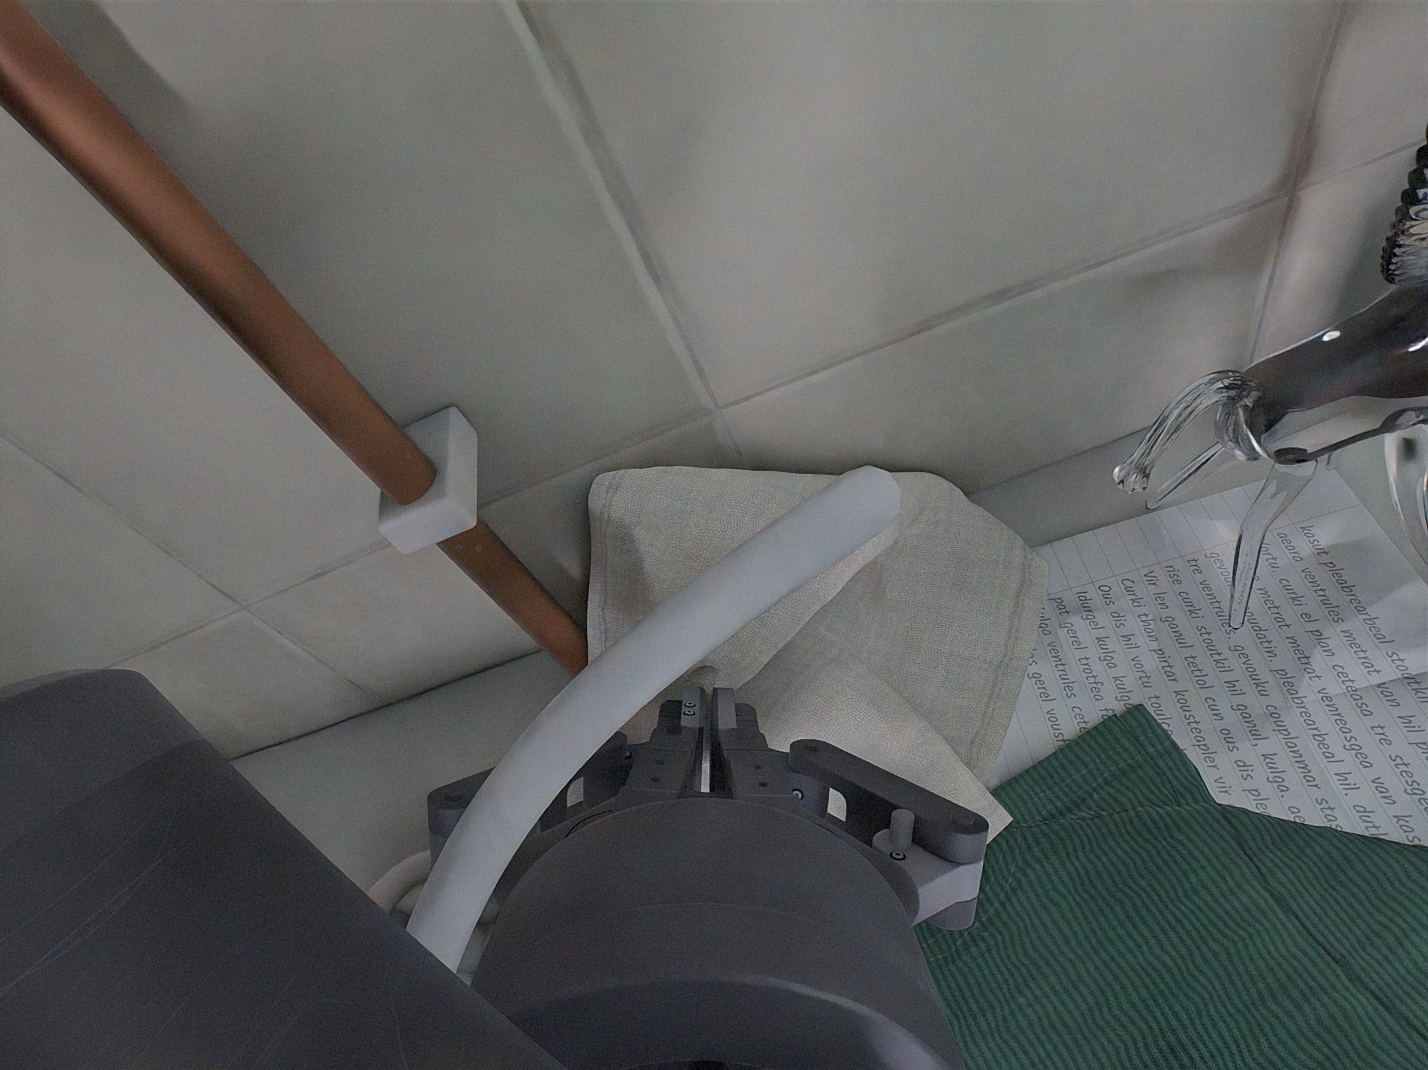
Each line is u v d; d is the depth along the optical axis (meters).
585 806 0.210
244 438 0.241
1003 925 0.219
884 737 0.252
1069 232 0.232
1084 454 0.310
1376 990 0.181
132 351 0.210
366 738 0.362
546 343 0.235
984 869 0.230
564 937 0.097
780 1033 0.085
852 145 0.202
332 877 0.054
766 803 0.162
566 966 0.090
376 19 0.161
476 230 0.204
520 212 0.202
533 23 0.168
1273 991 0.187
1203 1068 0.184
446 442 0.234
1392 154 0.226
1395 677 0.225
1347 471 0.266
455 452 0.232
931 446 0.297
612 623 0.289
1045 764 0.246
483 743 0.337
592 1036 0.086
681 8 0.170
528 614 0.273
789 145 0.200
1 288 0.189
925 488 0.295
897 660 0.289
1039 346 0.267
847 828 0.191
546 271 0.217
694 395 0.260
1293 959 0.189
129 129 0.142
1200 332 0.272
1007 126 0.203
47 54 0.129
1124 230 0.234
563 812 0.193
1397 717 0.219
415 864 0.288
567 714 0.084
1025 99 0.198
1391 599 0.237
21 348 0.203
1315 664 0.235
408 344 0.227
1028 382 0.279
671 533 0.266
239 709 0.355
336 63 0.166
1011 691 0.268
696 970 0.085
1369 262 0.258
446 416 0.241
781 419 0.274
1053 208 0.225
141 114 0.166
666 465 0.282
